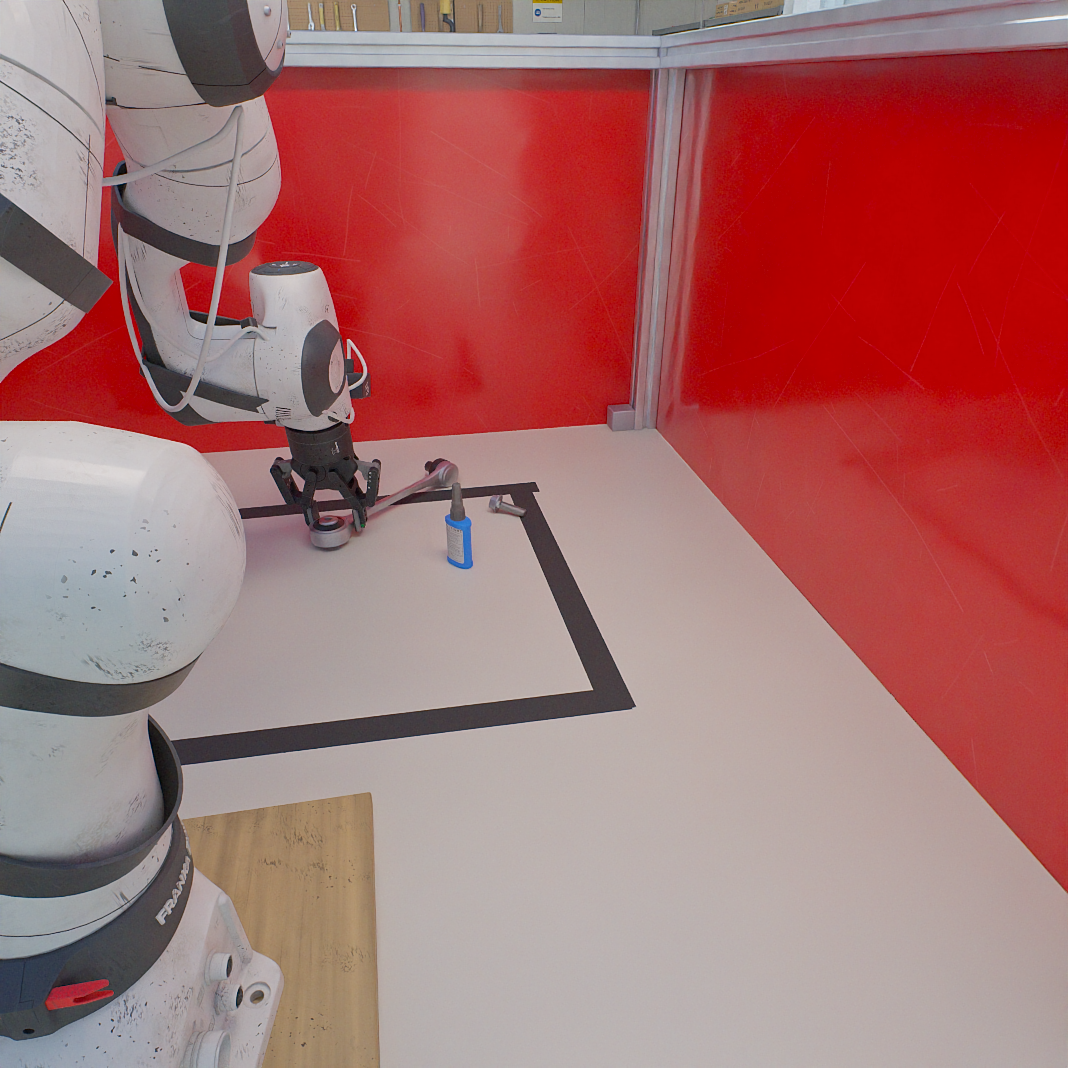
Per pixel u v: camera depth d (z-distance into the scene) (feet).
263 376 2.511
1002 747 2.106
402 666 2.688
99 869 1.210
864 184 2.459
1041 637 1.942
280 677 2.637
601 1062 1.597
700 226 3.695
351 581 3.150
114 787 1.224
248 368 2.507
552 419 4.555
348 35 3.372
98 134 1.180
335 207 3.800
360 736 2.397
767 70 2.967
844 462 2.710
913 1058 1.605
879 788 2.224
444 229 3.944
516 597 3.054
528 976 1.751
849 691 2.582
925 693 2.400
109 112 1.783
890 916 1.880
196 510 1.011
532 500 3.771
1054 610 1.895
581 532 3.502
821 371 2.798
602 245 4.133
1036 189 1.833
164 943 1.370
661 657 2.734
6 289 1.053
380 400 4.303
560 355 4.378
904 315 2.331
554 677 2.640
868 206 2.449
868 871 1.988
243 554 1.116
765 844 2.058
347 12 22.931
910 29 2.049
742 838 2.075
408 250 3.959
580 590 3.098
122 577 0.932
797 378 2.964
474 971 1.761
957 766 2.289
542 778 2.253
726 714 2.486
